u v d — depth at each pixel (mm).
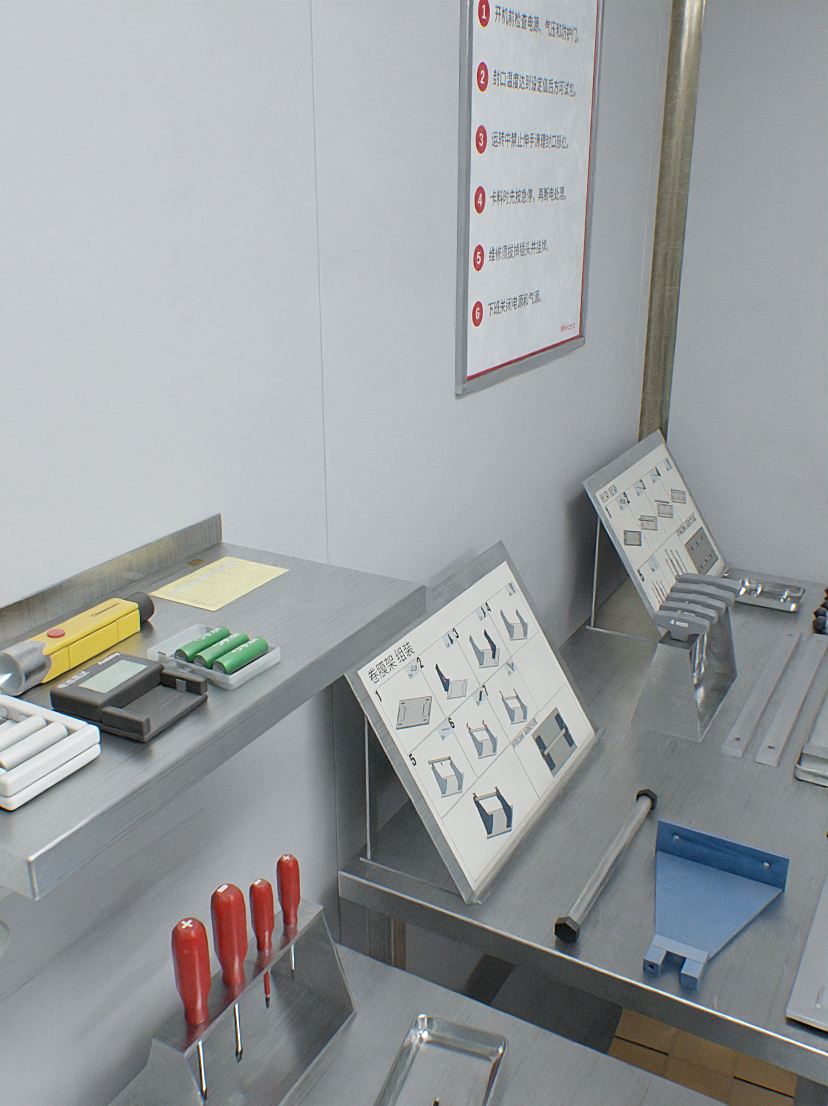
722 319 2168
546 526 1879
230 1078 996
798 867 1301
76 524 885
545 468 1825
